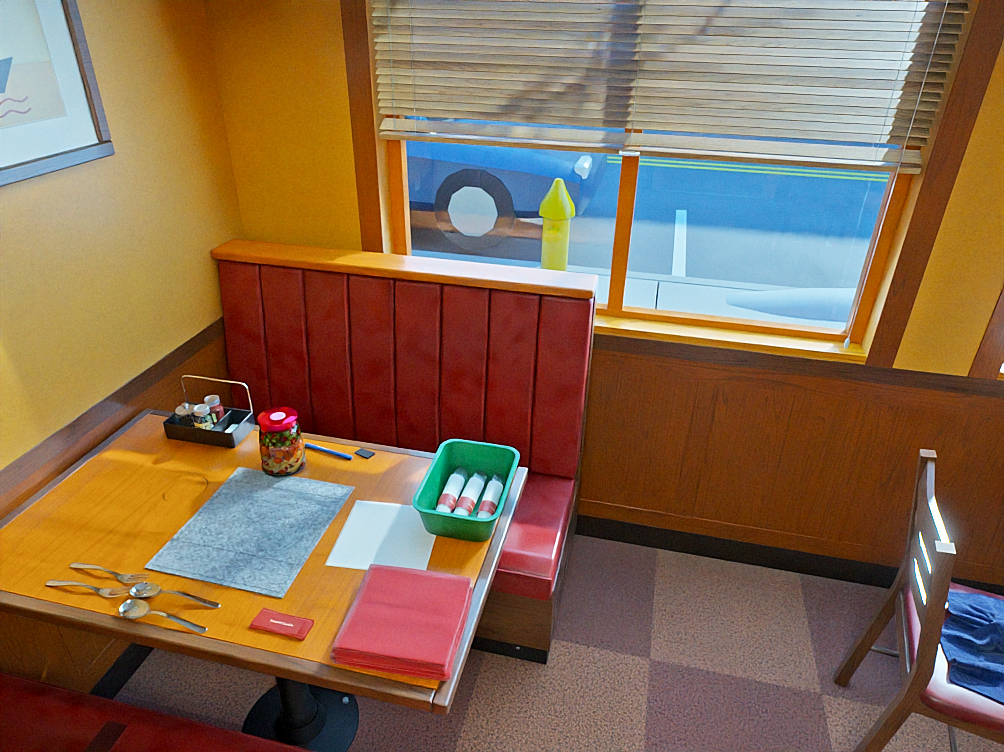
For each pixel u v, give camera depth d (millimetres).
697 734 1912
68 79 1560
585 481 2479
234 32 1997
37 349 1584
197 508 1572
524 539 1920
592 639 2185
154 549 1457
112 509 1564
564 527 2011
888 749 1883
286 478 1667
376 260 2086
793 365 2083
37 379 1594
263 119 2104
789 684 2055
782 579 2422
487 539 1488
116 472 1682
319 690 1997
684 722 1942
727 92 1802
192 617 1303
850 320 2078
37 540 1474
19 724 1420
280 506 1577
